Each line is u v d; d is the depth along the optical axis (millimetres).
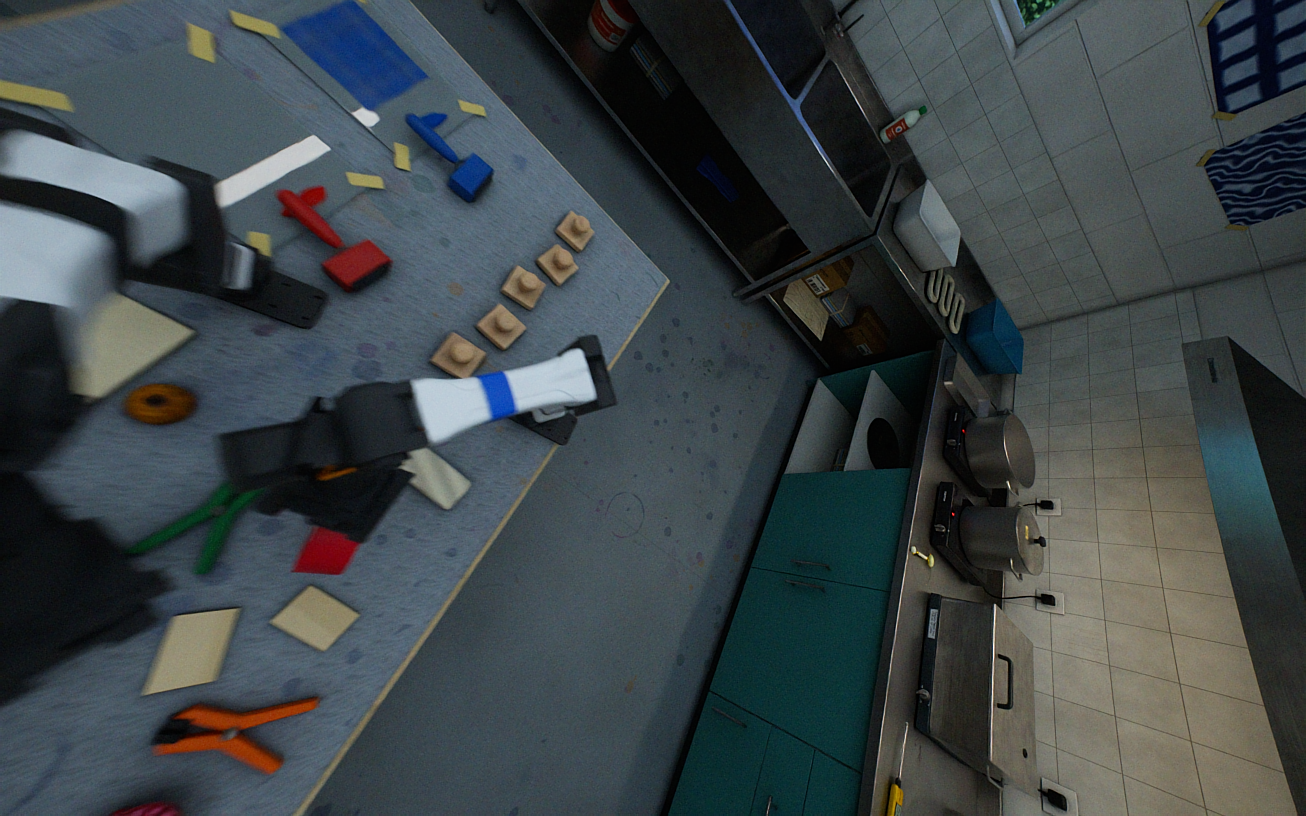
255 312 731
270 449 415
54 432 251
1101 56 1842
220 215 423
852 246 2175
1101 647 1692
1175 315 2260
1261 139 1863
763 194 2772
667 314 2387
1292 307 2002
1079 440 2168
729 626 2219
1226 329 2093
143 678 614
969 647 1558
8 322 243
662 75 2284
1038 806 1571
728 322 2665
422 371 850
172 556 641
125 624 315
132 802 599
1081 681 1673
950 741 1453
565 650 1763
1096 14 1772
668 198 2548
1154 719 1526
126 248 333
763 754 1667
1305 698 1055
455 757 1506
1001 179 2250
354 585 740
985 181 2282
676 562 2139
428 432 446
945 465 2043
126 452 635
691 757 1858
